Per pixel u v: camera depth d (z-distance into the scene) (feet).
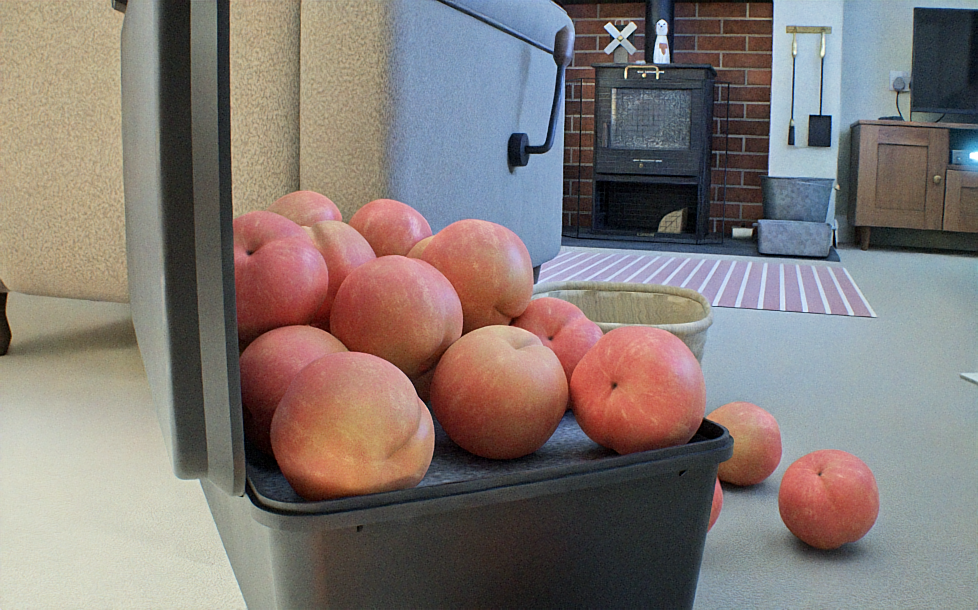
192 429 1.249
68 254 3.763
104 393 3.673
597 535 1.599
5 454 2.853
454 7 3.695
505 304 1.953
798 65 10.762
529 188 4.928
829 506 2.158
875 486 2.199
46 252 3.808
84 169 3.666
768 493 2.687
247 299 1.684
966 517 2.456
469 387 1.654
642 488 1.621
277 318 1.717
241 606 1.937
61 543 2.200
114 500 2.513
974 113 10.733
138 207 1.719
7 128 3.775
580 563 1.597
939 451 3.067
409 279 1.735
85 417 3.319
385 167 3.243
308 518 1.318
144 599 1.939
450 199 3.754
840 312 6.027
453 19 3.656
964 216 10.281
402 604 1.448
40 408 3.412
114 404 3.513
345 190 3.294
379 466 1.380
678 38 12.374
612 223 12.713
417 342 1.723
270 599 1.489
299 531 1.320
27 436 3.055
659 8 11.541
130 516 2.405
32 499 2.480
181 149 1.180
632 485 1.609
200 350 1.236
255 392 1.601
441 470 1.693
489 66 4.118
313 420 1.359
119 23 3.513
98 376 3.958
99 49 3.561
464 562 1.484
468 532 1.474
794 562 2.199
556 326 2.013
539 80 4.985
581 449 1.830
